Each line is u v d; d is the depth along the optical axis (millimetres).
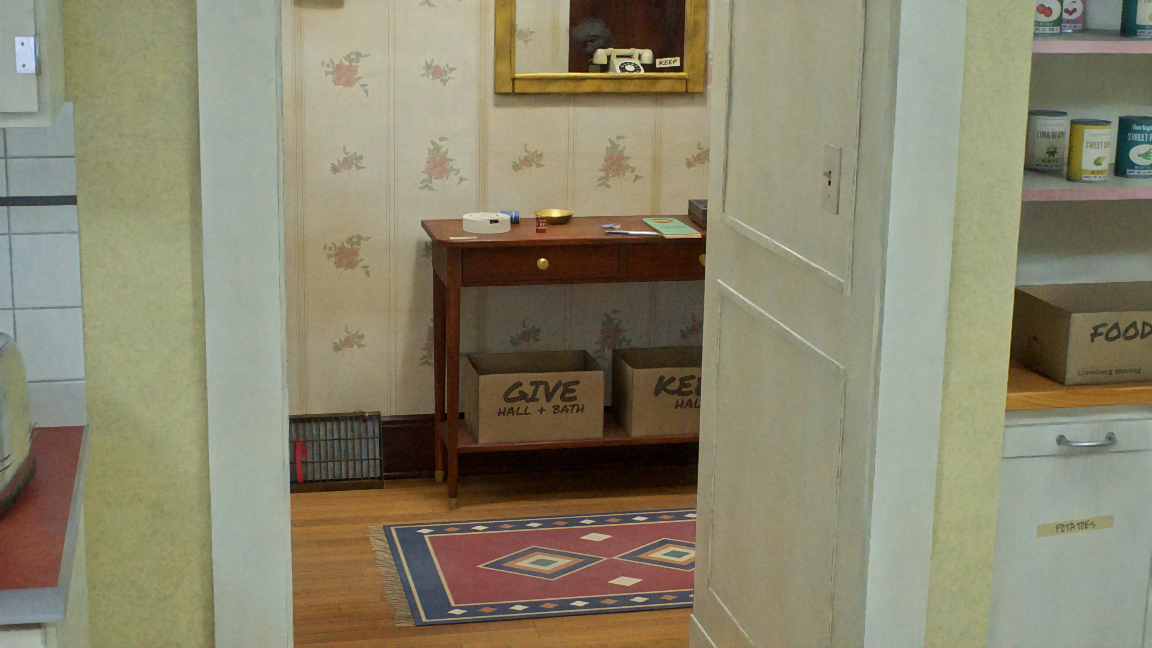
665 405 5020
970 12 2714
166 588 2641
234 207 2518
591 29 5036
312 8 4867
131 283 2529
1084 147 3283
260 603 2658
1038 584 3136
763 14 3272
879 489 2842
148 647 2655
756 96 3328
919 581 2896
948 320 2823
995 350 2853
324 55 4903
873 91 2764
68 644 2169
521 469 5278
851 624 2928
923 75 2700
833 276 2945
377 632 4103
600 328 5258
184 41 2470
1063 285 3268
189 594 2651
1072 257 3605
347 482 5084
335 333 5086
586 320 5243
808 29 3041
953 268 2804
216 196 2509
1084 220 3592
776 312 3255
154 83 2473
